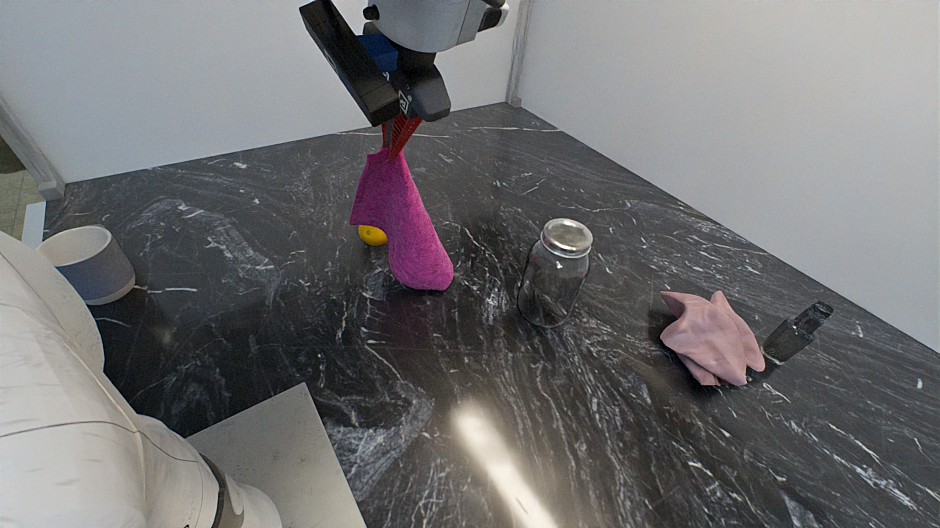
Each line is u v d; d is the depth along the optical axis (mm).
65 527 117
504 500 461
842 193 732
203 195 830
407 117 424
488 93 1315
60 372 155
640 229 889
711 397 588
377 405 531
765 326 705
